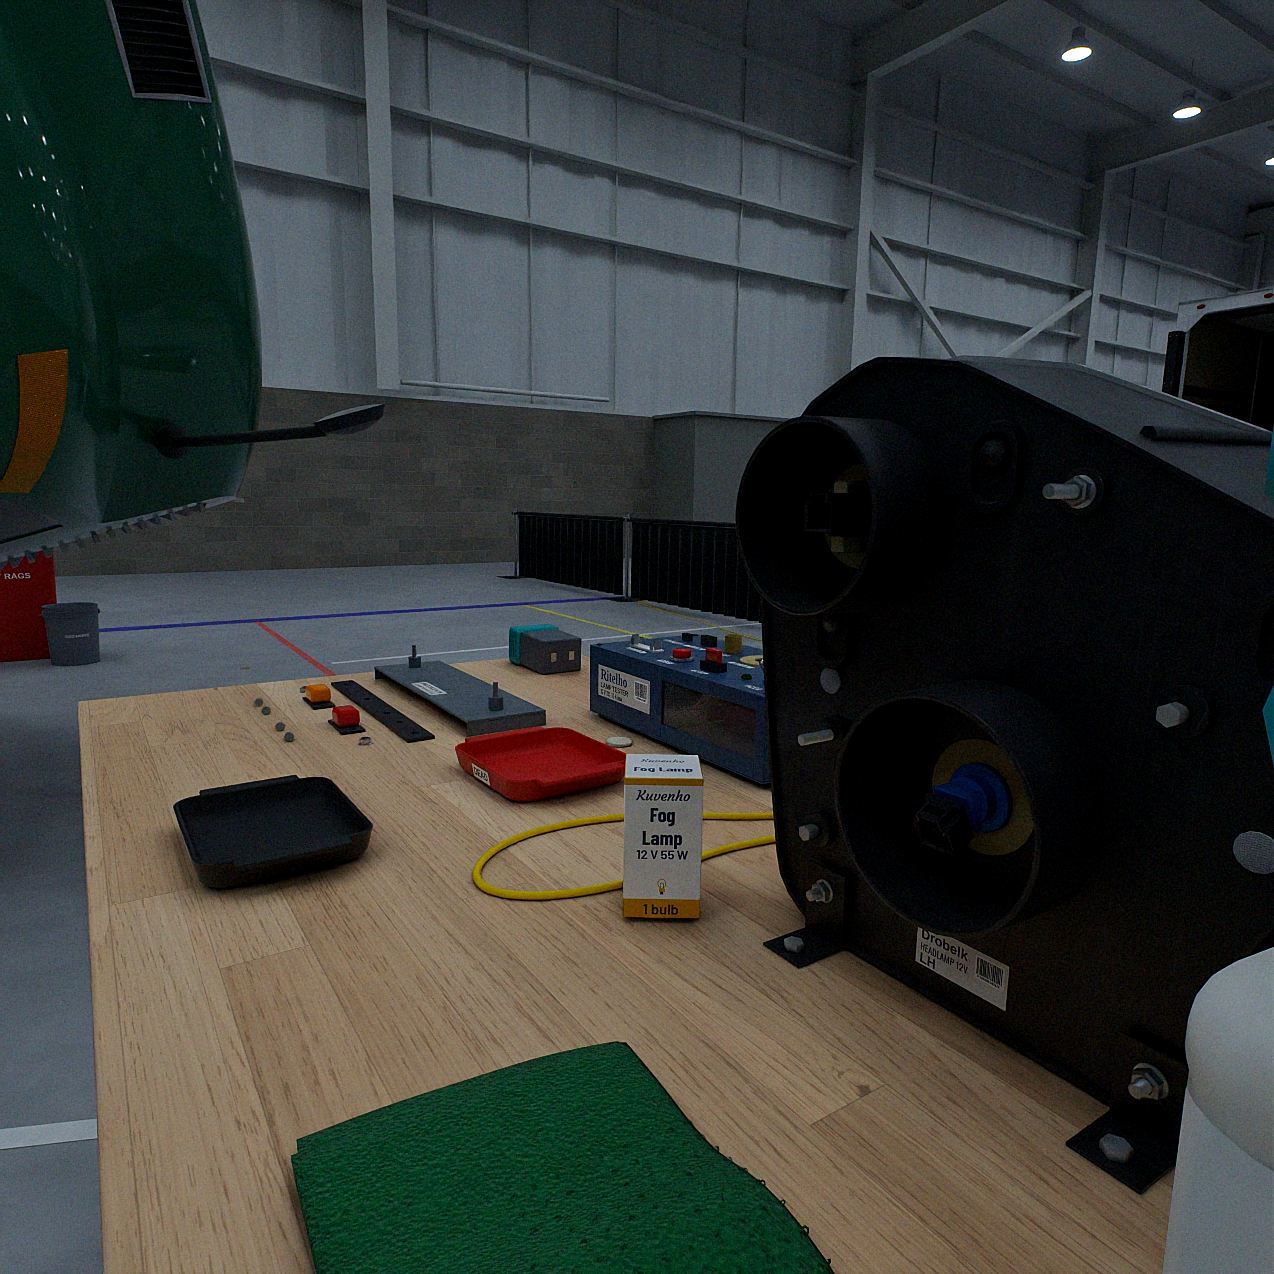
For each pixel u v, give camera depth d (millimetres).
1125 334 23311
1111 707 338
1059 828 329
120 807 662
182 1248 279
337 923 489
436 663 1151
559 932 482
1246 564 295
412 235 12497
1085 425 335
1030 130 19807
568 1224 271
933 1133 334
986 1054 382
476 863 560
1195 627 310
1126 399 395
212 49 10812
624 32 13878
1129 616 329
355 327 12245
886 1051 383
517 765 764
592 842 607
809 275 16778
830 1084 361
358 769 760
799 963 450
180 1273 271
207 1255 277
